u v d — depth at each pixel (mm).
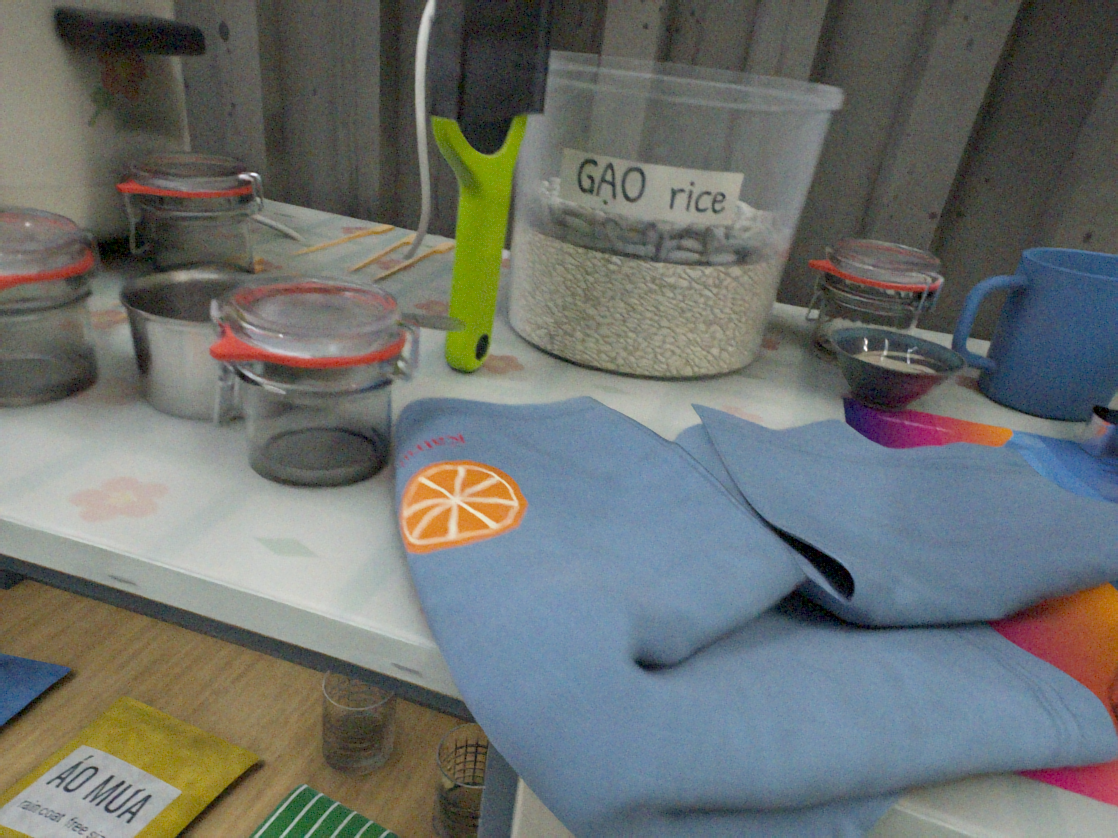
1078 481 453
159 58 564
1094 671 311
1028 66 632
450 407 383
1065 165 649
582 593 251
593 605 242
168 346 382
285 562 310
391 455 392
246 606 299
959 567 346
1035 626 330
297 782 934
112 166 543
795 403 509
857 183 695
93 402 405
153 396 401
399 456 359
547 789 237
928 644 286
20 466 349
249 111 817
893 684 254
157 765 903
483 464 340
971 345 654
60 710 992
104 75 523
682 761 220
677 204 460
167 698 1021
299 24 789
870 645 280
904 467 426
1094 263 551
